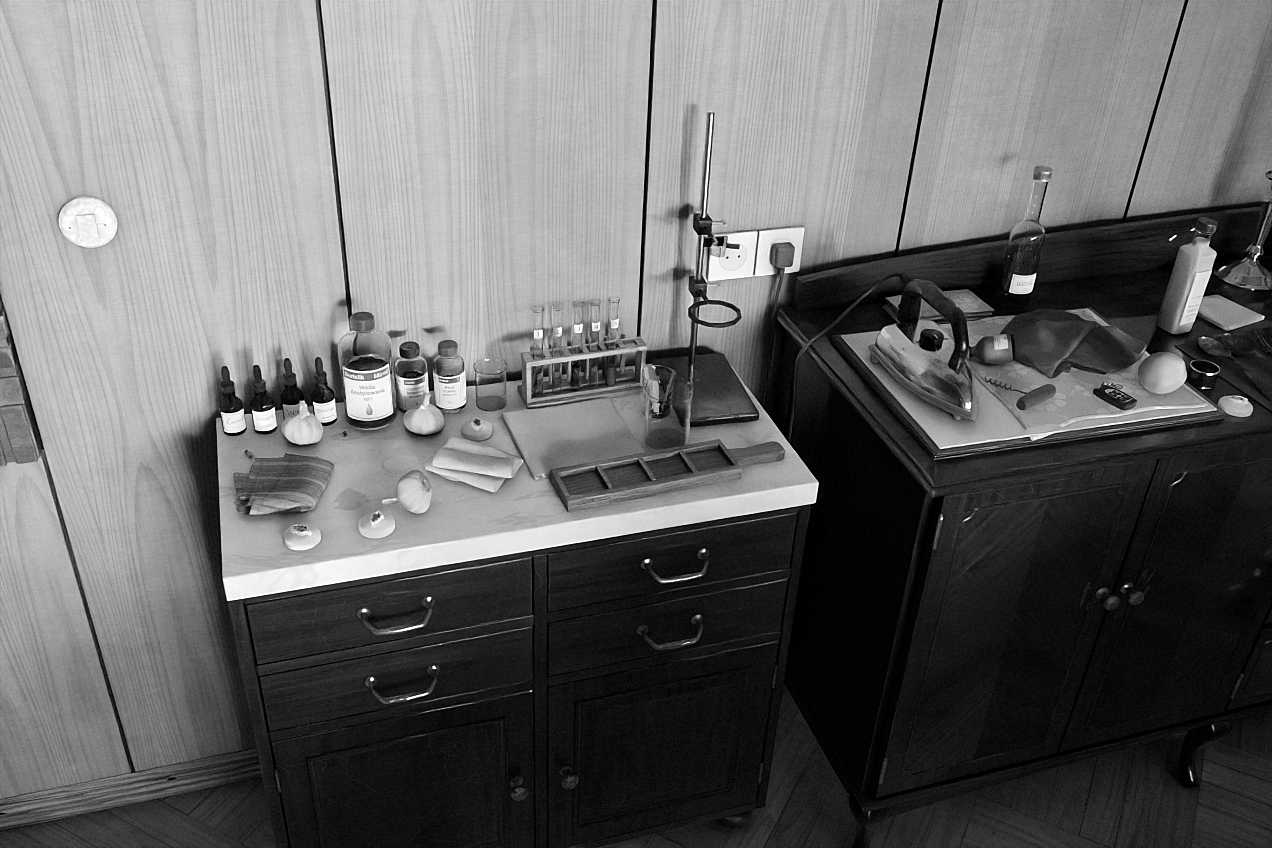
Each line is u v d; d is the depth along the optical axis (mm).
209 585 2028
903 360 1783
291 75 1621
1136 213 2221
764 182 1939
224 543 1583
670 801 2080
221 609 2062
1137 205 2212
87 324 1719
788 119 1891
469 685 1779
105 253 1672
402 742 1799
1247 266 2206
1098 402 1803
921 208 2064
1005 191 2100
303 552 1574
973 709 1976
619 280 1954
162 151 1622
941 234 2107
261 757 1726
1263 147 2231
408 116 1700
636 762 1991
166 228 1680
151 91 1577
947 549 1739
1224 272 2223
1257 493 1898
